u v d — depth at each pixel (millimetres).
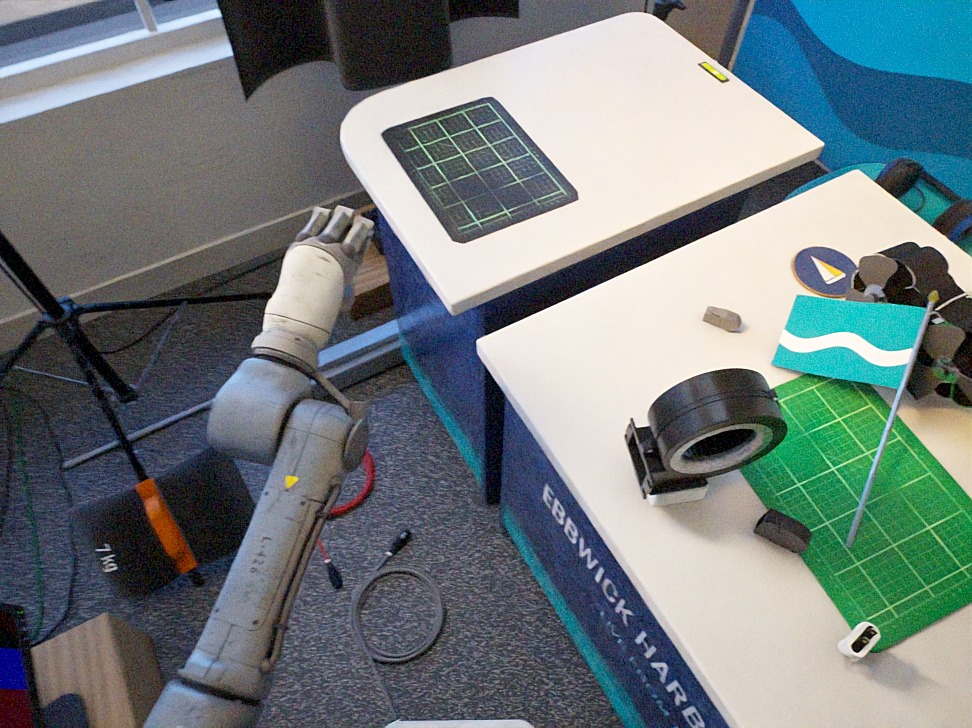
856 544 739
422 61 1464
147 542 1383
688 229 1104
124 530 1361
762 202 2135
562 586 1240
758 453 713
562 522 1070
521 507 1269
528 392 853
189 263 1904
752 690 661
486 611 1439
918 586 713
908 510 761
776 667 673
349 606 1446
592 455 804
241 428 614
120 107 1512
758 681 665
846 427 820
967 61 1453
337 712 1332
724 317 889
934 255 800
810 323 856
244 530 1474
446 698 1345
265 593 555
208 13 1567
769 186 2177
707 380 660
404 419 1700
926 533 746
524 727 1090
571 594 1206
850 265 964
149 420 1700
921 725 643
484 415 1232
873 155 1740
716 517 760
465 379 1247
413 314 1412
